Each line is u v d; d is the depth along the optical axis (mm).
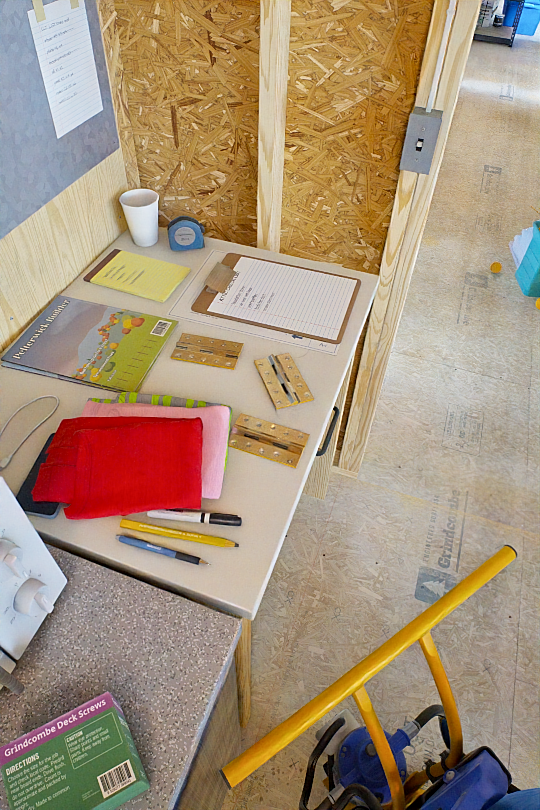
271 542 768
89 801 503
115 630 680
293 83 1126
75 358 994
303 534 1775
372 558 1723
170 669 651
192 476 793
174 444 828
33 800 501
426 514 1835
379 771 930
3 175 898
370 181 1222
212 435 849
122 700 625
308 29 1043
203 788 800
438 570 1700
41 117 941
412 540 1769
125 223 1310
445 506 1858
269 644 1537
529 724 1406
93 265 1210
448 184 3471
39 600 588
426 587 1662
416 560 1722
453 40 909
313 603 1621
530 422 2124
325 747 983
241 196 1365
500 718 1416
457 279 2760
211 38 1116
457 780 681
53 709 616
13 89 863
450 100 978
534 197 3393
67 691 630
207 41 1123
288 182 1294
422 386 2241
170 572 734
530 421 2127
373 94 1088
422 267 2822
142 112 1291
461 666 1506
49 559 644
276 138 1161
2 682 537
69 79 978
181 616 695
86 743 536
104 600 705
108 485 798
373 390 1582
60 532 769
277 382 974
